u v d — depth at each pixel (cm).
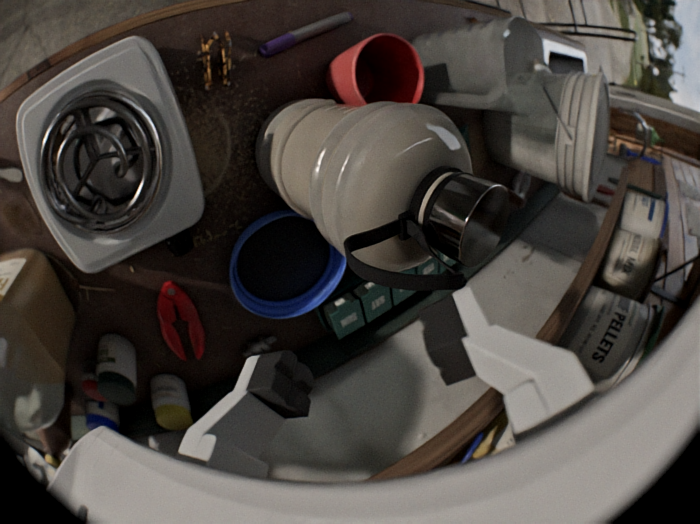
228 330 40.0
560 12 263.9
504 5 188.3
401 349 47.3
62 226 19.2
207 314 37.4
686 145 113.5
